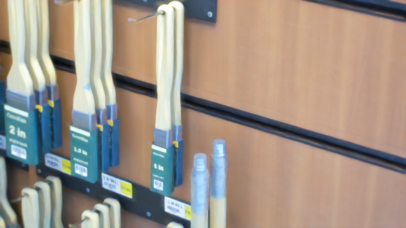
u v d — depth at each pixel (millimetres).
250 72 1200
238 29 1187
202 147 1298
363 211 1173
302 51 1141
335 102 1139
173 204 1368
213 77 1240
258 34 1171
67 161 1477
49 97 1402
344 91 1125
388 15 1053
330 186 1190
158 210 1393
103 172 1351
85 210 1501
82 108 1298
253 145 1241
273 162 1232
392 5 1044
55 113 1411
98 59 1287
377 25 1066
